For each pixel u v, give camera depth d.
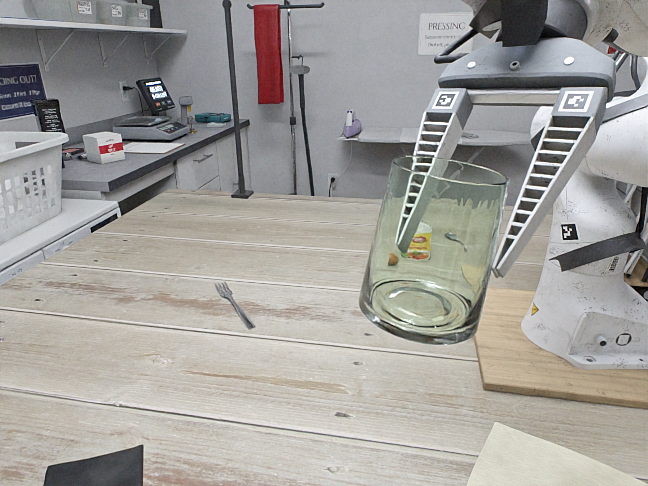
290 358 0.746
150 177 2.010
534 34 0.294
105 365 0.733
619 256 0.662
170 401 0.657
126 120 2.458
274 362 0.737
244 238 1.215
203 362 0.738
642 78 0.640
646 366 0.692
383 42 2.747
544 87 0.301
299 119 3.023
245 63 2.943
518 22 0.297
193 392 0.674
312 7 2.536
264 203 1.485
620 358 0.702
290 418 0.626
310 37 2.810
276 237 1.220
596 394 0.643
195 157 2.381
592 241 0.656
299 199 1.522
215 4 2.834
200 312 0.877
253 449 0.578
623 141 0.579
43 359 0.748
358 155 3.048
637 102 0.580
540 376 0.679
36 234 1.357
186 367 0.727
